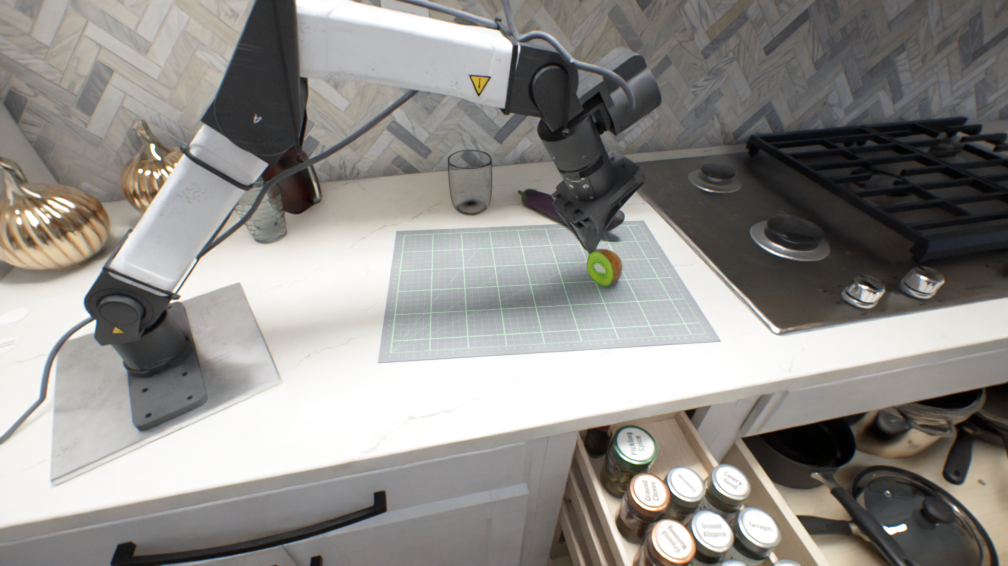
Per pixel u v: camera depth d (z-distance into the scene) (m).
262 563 0.615
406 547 0.705
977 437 0.929
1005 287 0.662
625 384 0.535
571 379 0.540
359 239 0.767
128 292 0.443
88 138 0.785
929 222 0.715
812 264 0.703
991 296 0.649
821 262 0.707
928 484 0.823
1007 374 0.738
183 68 0.747
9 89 0.717
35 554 0.486
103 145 0.796
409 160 0.933
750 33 0.910
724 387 0.532
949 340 0.591
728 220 0.802
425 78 0.388
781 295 0.647
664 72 0.925
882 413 0.837
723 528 0.499
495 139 0.943
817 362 0.562
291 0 0.315
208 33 0.724
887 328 0.608
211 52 0.741
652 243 0.756
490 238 0.766
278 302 0.644
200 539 0.539
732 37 0.907
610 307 0.634
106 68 0.726
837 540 0.785
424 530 0.657
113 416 0.488
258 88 0.345
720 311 0.632
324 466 0.458
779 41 0.934
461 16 0.413
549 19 0.815
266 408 0.508
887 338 0.593
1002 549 0.775
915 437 0.839
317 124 0.849
